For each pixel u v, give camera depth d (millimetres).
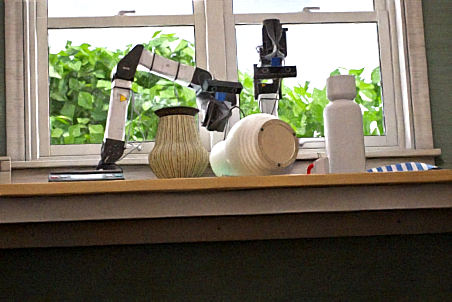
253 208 3209
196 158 3298
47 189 3127
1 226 3744
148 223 3788
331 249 3858
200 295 3793
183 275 3799
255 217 3823
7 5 3885
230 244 3831
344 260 3855
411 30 4004
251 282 3815
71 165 3789
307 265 3841
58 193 3130
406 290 3857
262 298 3809
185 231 3795
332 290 3835
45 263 3766
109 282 3774
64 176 3232
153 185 3155
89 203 3171
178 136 3311
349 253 3861
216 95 3646
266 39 3509
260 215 3827
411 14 4015
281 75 3507
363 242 3871
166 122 3336
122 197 3182
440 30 4024
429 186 3264
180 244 3816
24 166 3774
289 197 3223
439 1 4042
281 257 3838
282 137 3318
